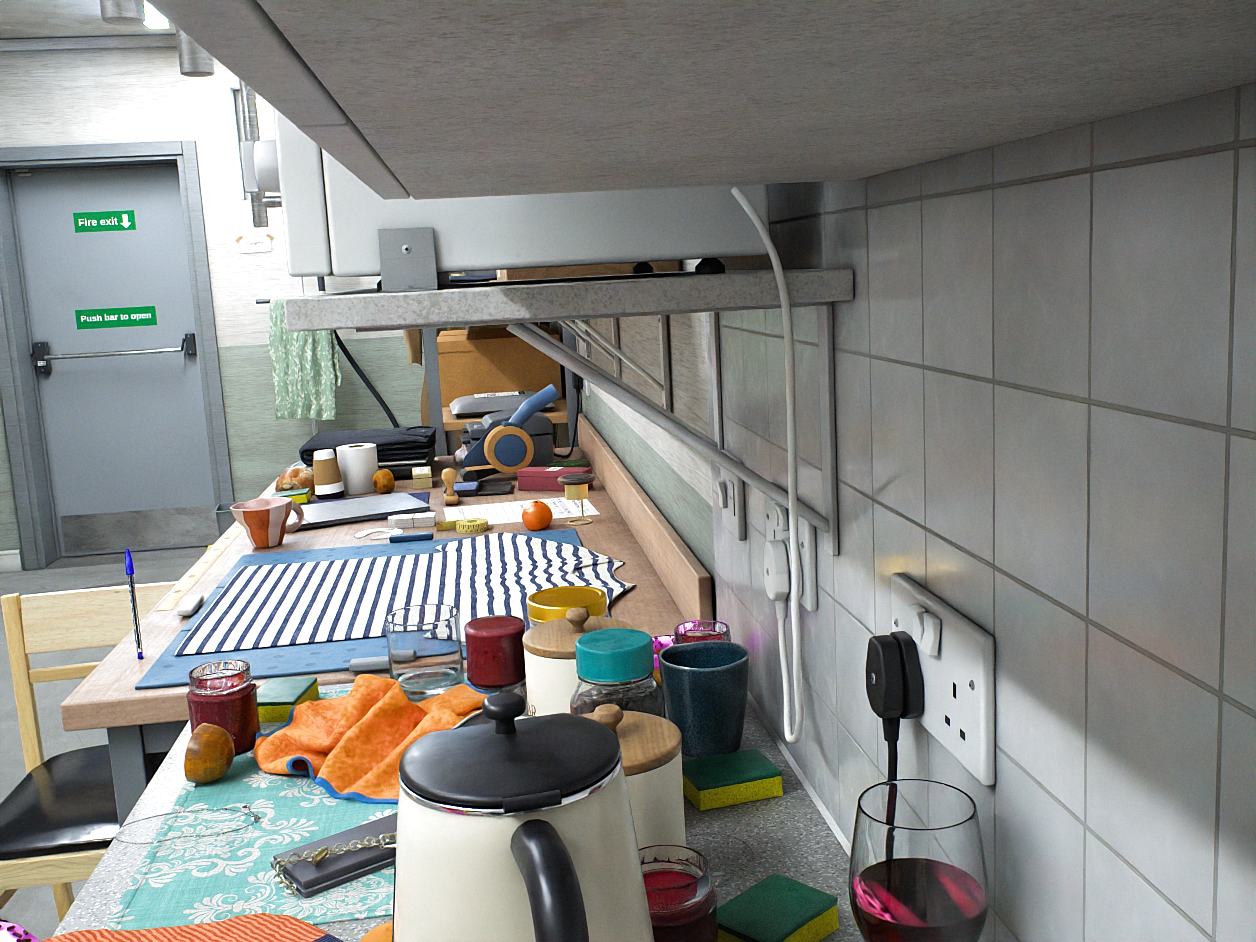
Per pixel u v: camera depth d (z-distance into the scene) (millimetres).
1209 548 451
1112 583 524
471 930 594
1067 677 572
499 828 590
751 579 1260
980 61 328
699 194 894
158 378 6319
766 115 426
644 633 1013
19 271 6119
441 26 244
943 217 681
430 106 359
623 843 628
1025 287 586
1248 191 414
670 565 1739
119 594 2442
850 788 950
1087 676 552
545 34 258
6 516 6133
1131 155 485
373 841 985
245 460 6241
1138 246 484
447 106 360
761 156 596
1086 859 566
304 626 1673
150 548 6449
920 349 731
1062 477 562
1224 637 446
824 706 1009
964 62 328
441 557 2044
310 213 862
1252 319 416
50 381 6253
